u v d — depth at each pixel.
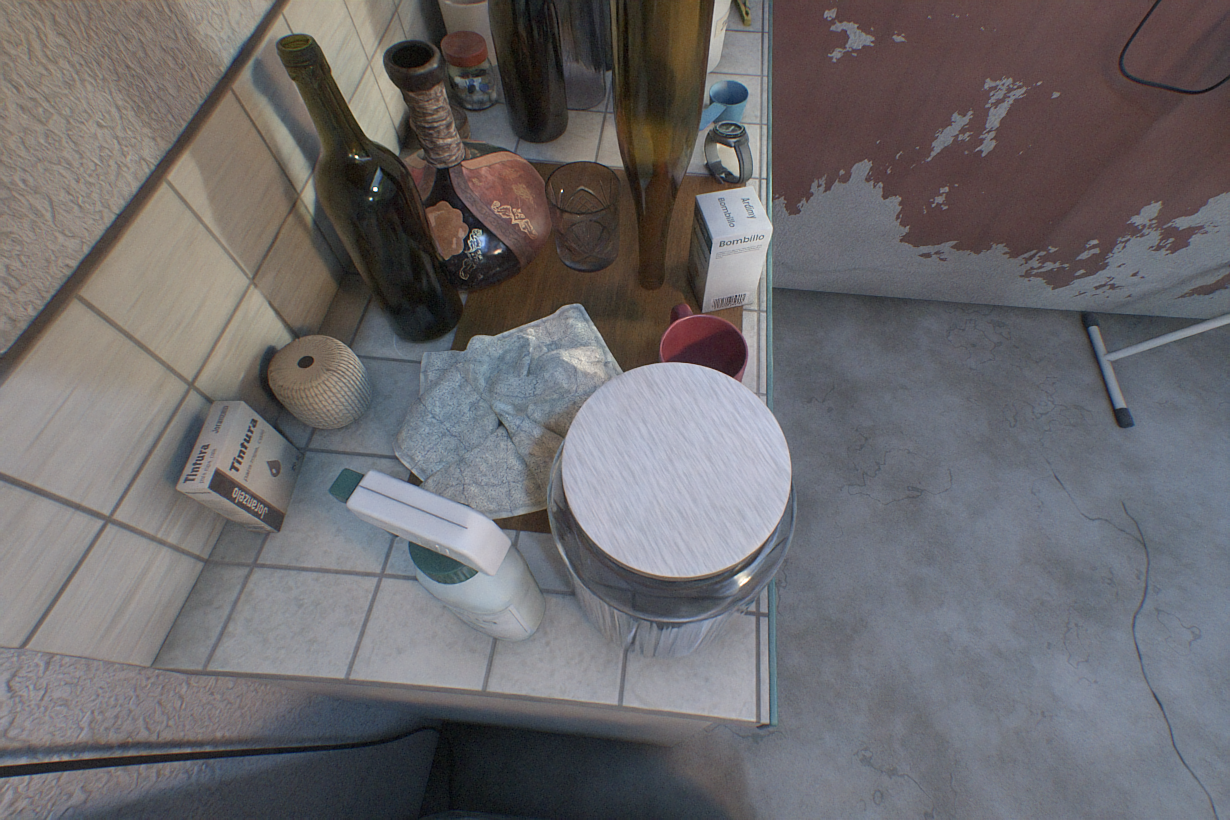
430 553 0.365
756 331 0.683
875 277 1.791
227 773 0.630
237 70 0.535
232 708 0.622
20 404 0.389
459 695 0.614
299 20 0.606
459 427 0.592
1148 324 1.814
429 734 1.196
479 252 0.643
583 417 0.375
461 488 0.549
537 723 0.968
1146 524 1.511
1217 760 1.278
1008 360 1.744
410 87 0.552
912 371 1.719
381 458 0.597
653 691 0.498
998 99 1.319
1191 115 1.330
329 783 0.832
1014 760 1.258
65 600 0.430
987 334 1.789
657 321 0.686
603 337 0.674
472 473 0.563
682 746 1.250
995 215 1.569
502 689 0.497
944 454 1.591
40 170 0.403
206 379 0.521
